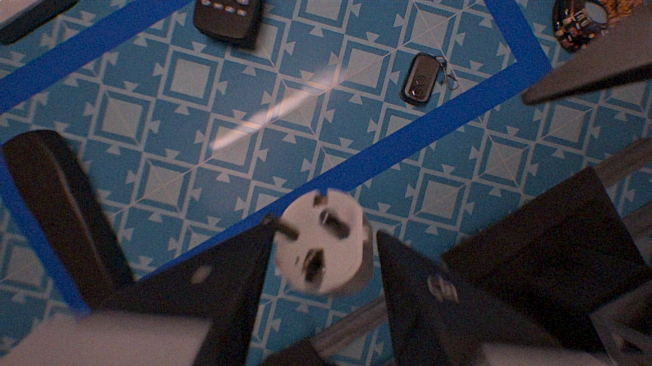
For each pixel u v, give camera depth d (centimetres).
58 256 25.3
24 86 27.3
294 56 28.2
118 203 27.9
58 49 27.4
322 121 28.4
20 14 25.3
